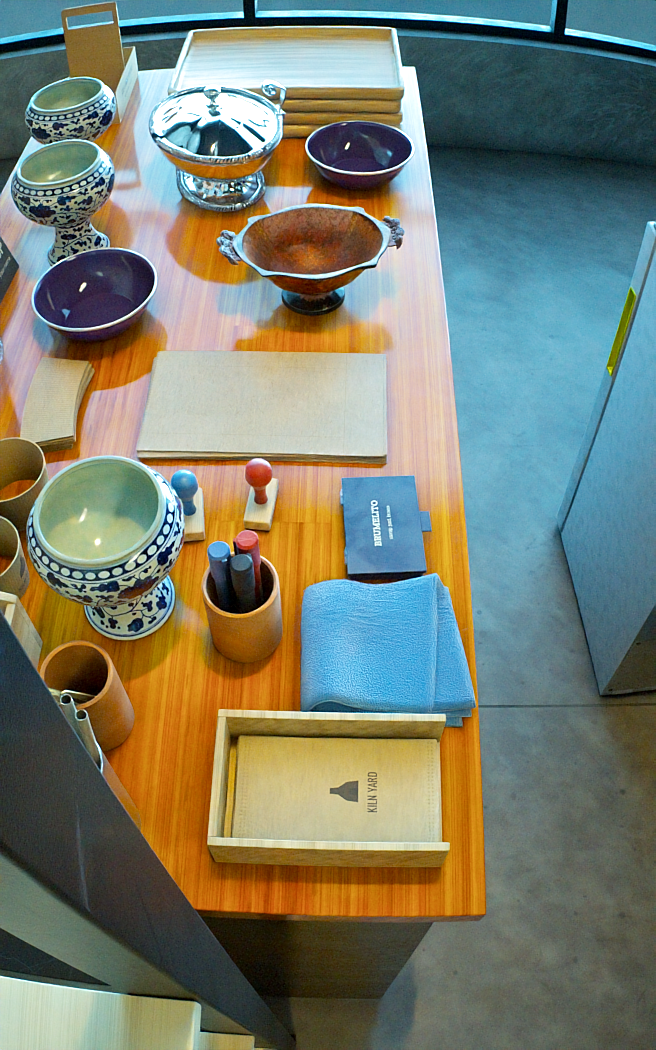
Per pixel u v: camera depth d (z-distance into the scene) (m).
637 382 1.487
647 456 1.474
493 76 2.715
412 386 1.006
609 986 1.464
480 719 1.788
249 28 1.379
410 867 0.709
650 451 1.459
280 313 1.079
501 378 2.315
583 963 1.495
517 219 2.718
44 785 0.156
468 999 1.471
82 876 0.178
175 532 0.738
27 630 0.789
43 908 0.175
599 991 1.460
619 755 1.731
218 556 0.719
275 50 1.354
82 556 0.795
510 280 2.542
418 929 0.820
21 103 2.826
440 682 0.785
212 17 2.644
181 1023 0.334
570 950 1.512
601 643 1.773
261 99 1.189
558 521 2.027
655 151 2.891
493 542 2.027
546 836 1.644
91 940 0.210
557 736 1.761
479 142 2.950
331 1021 1.456
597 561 1.774
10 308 1.102
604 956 1.500
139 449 0.948
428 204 1.208
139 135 1.338
